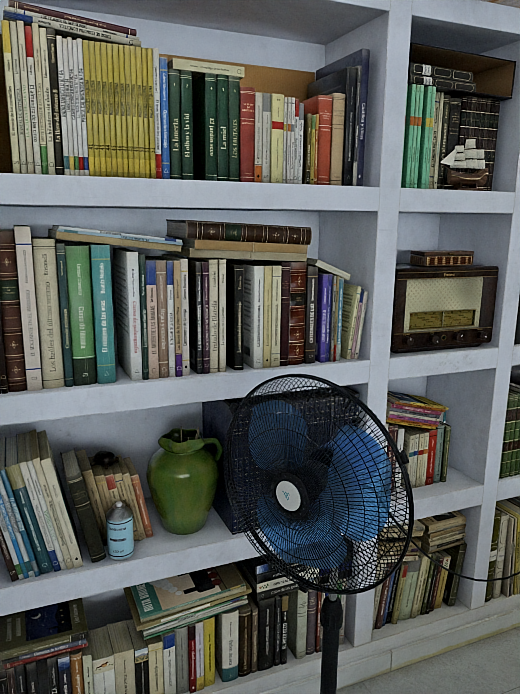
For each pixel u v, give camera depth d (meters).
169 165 1.297
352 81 1.426
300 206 1.422
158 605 1.564
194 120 1.387
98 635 1.584
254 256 1.430
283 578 1.677
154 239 1.324
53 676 1.451
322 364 1.549
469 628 1.991
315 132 1.419
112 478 1.470
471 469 1.932
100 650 1.529
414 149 1.536
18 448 1.393
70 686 1.476
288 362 1.534
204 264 1.378
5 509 1.317
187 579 1.665
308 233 1.472
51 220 1.502
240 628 1.652
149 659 1.554
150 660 1.555
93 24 1.186
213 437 1.660
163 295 1.355
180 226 1.423
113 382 1.354
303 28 1.543
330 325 1.558
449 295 1.701
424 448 1.839
